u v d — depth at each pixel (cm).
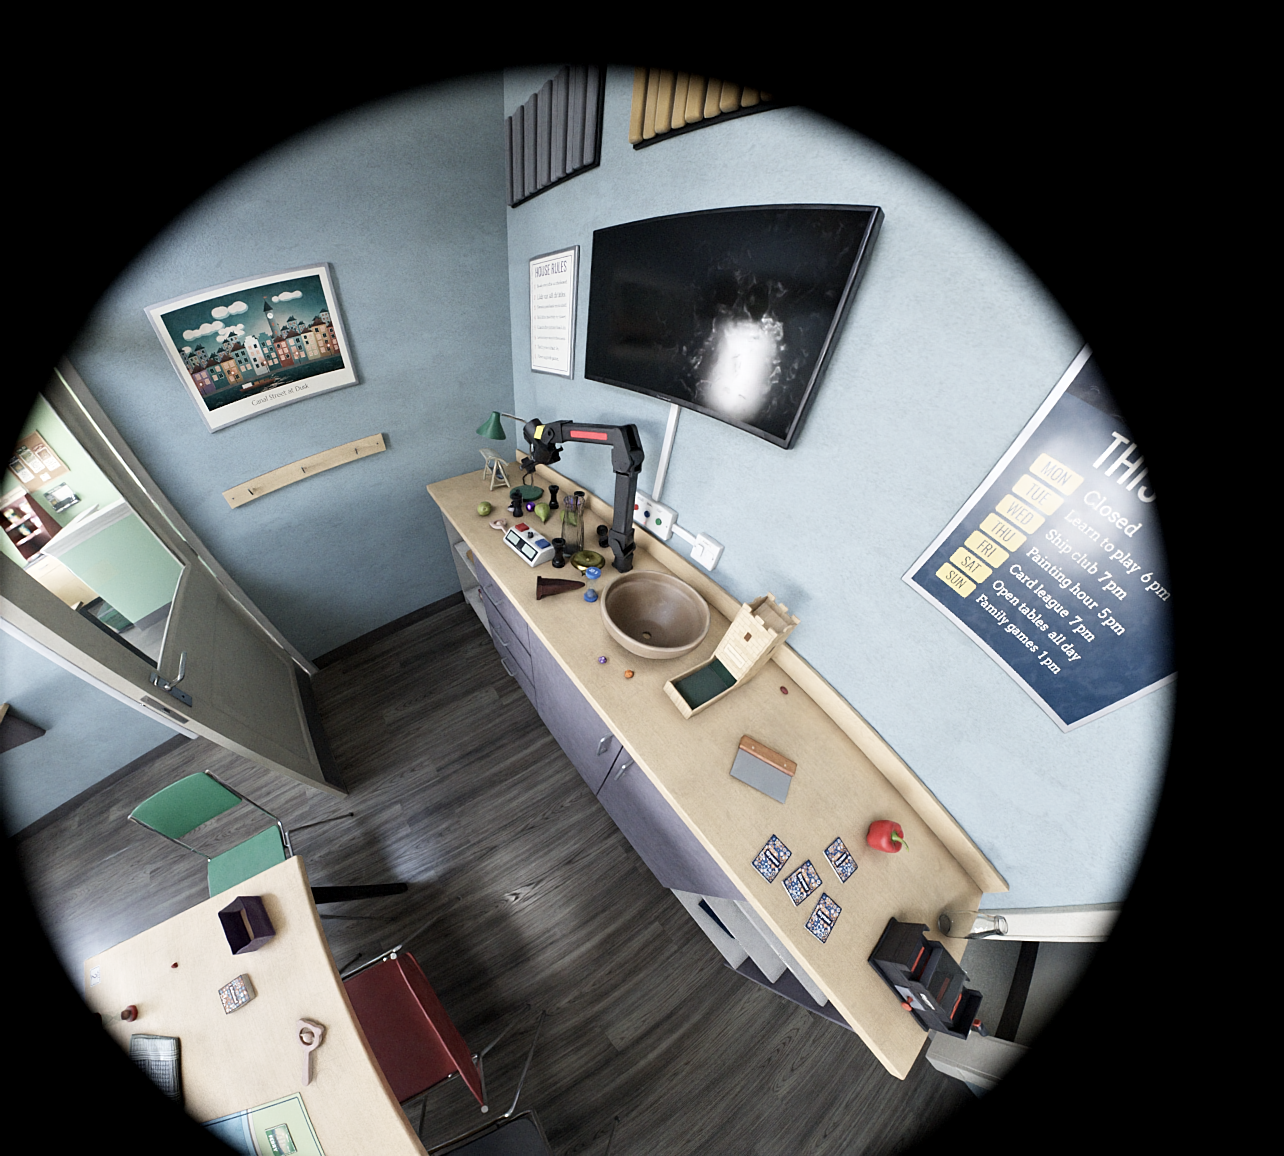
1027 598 29.3
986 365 21.9
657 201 40.3
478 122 40.7
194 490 78.4
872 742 65.2
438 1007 51.1
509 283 91.5
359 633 181.2
